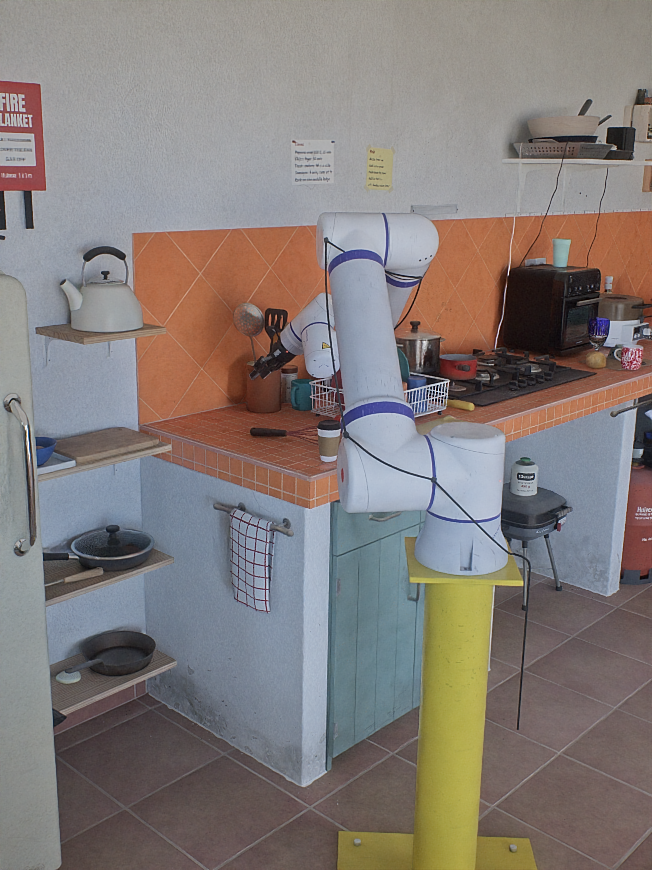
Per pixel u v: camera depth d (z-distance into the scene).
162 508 3.007
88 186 2.737
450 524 2.001
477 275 4.189
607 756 2.940
